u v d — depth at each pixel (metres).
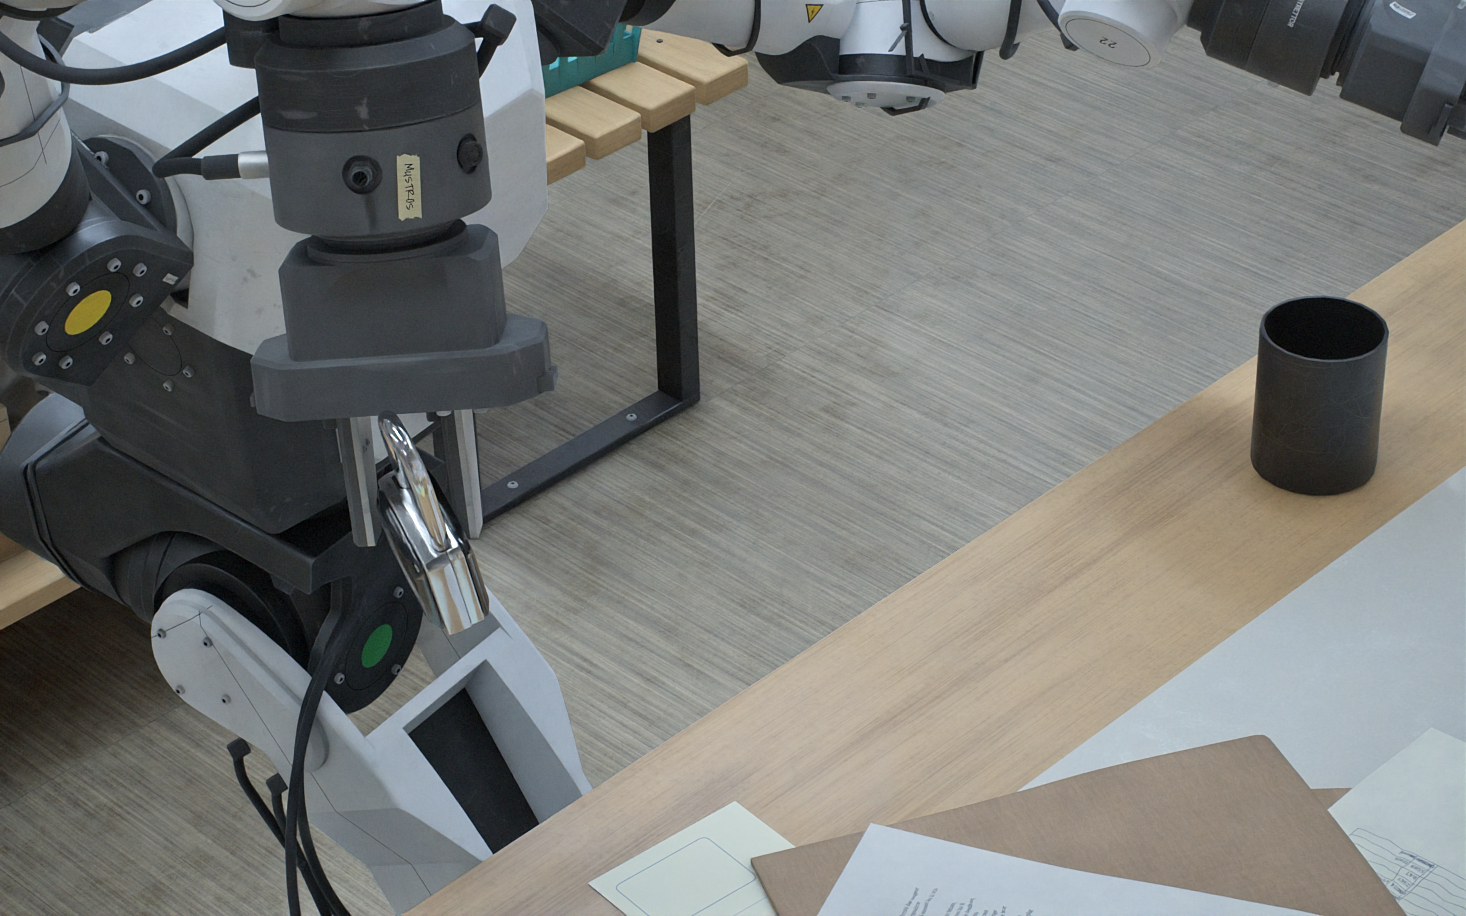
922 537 3.573
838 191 4.195
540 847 1.787
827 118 4.354
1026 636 1.929
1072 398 3.790
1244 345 3.872
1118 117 4.335
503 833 2.154
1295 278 3.992
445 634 2.183
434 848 2.082
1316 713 1.862
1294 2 1.939
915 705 1.878
